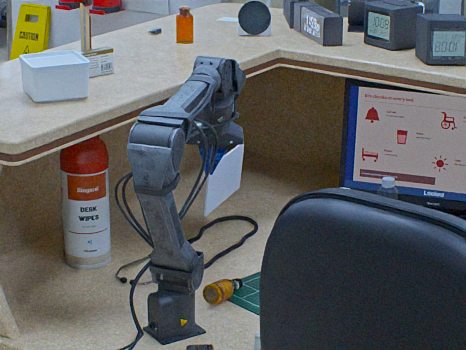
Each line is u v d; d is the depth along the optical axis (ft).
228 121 7.116
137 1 19.251
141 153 6.152
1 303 6.743
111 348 6.674
